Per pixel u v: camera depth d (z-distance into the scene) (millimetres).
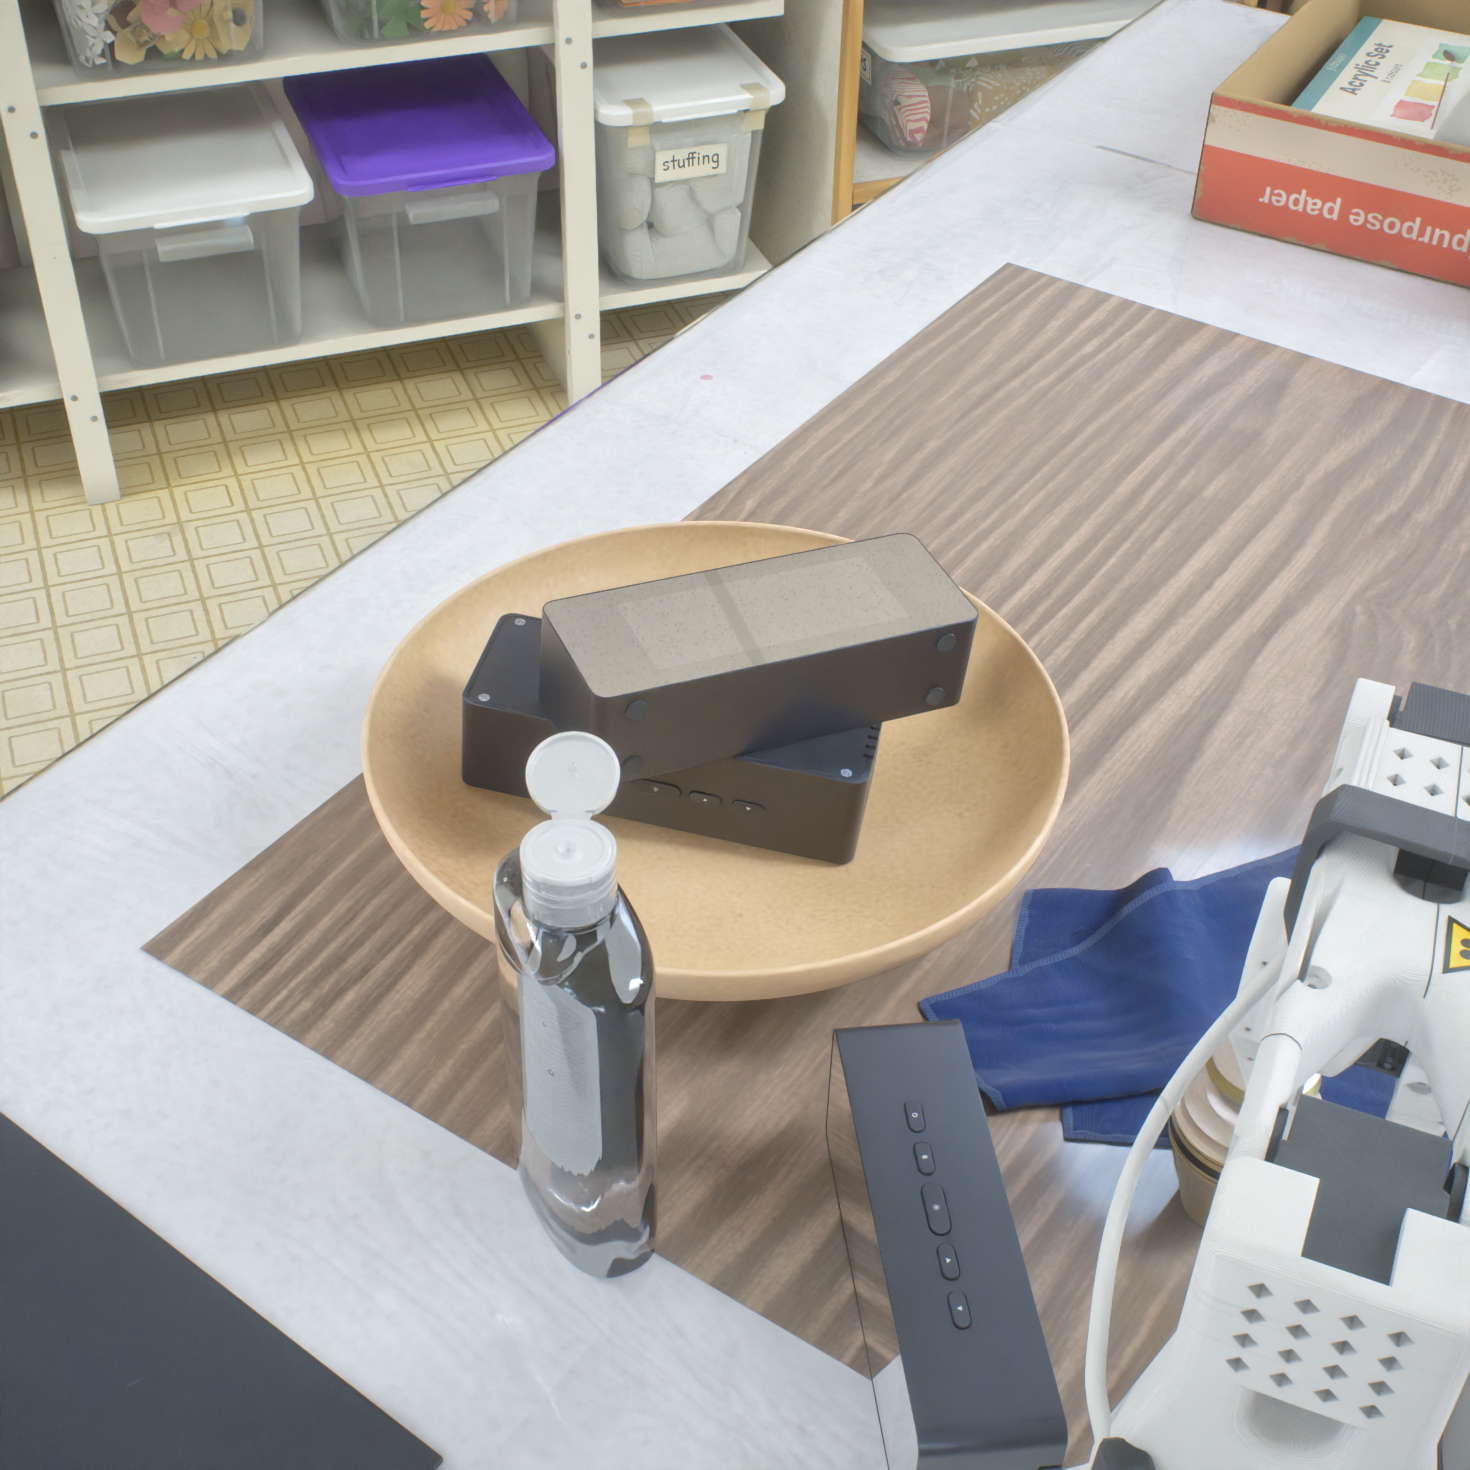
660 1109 716
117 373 2261
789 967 671
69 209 2453
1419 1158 385
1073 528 1000
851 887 759
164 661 2107
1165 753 869
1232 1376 381
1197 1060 465
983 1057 734
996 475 1036
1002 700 814
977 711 819
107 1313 646
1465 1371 357
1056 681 906
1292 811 842
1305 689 905
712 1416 626
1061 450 1055
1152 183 1308
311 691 895
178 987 759
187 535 2284
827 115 2356
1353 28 1454
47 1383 626
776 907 752
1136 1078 716
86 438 2272
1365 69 1342
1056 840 826
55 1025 744
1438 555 987
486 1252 671
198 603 2186
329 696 893
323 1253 669
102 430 2273
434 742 799
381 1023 745
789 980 674
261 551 2262
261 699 890
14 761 1983
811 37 2351
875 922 738
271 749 865
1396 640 934
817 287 1192
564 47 2189
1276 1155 385
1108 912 788
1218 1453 397
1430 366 1131
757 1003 755
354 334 2337
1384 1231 372
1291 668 916
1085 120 1382
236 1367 632
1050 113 1390
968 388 1102
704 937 736
